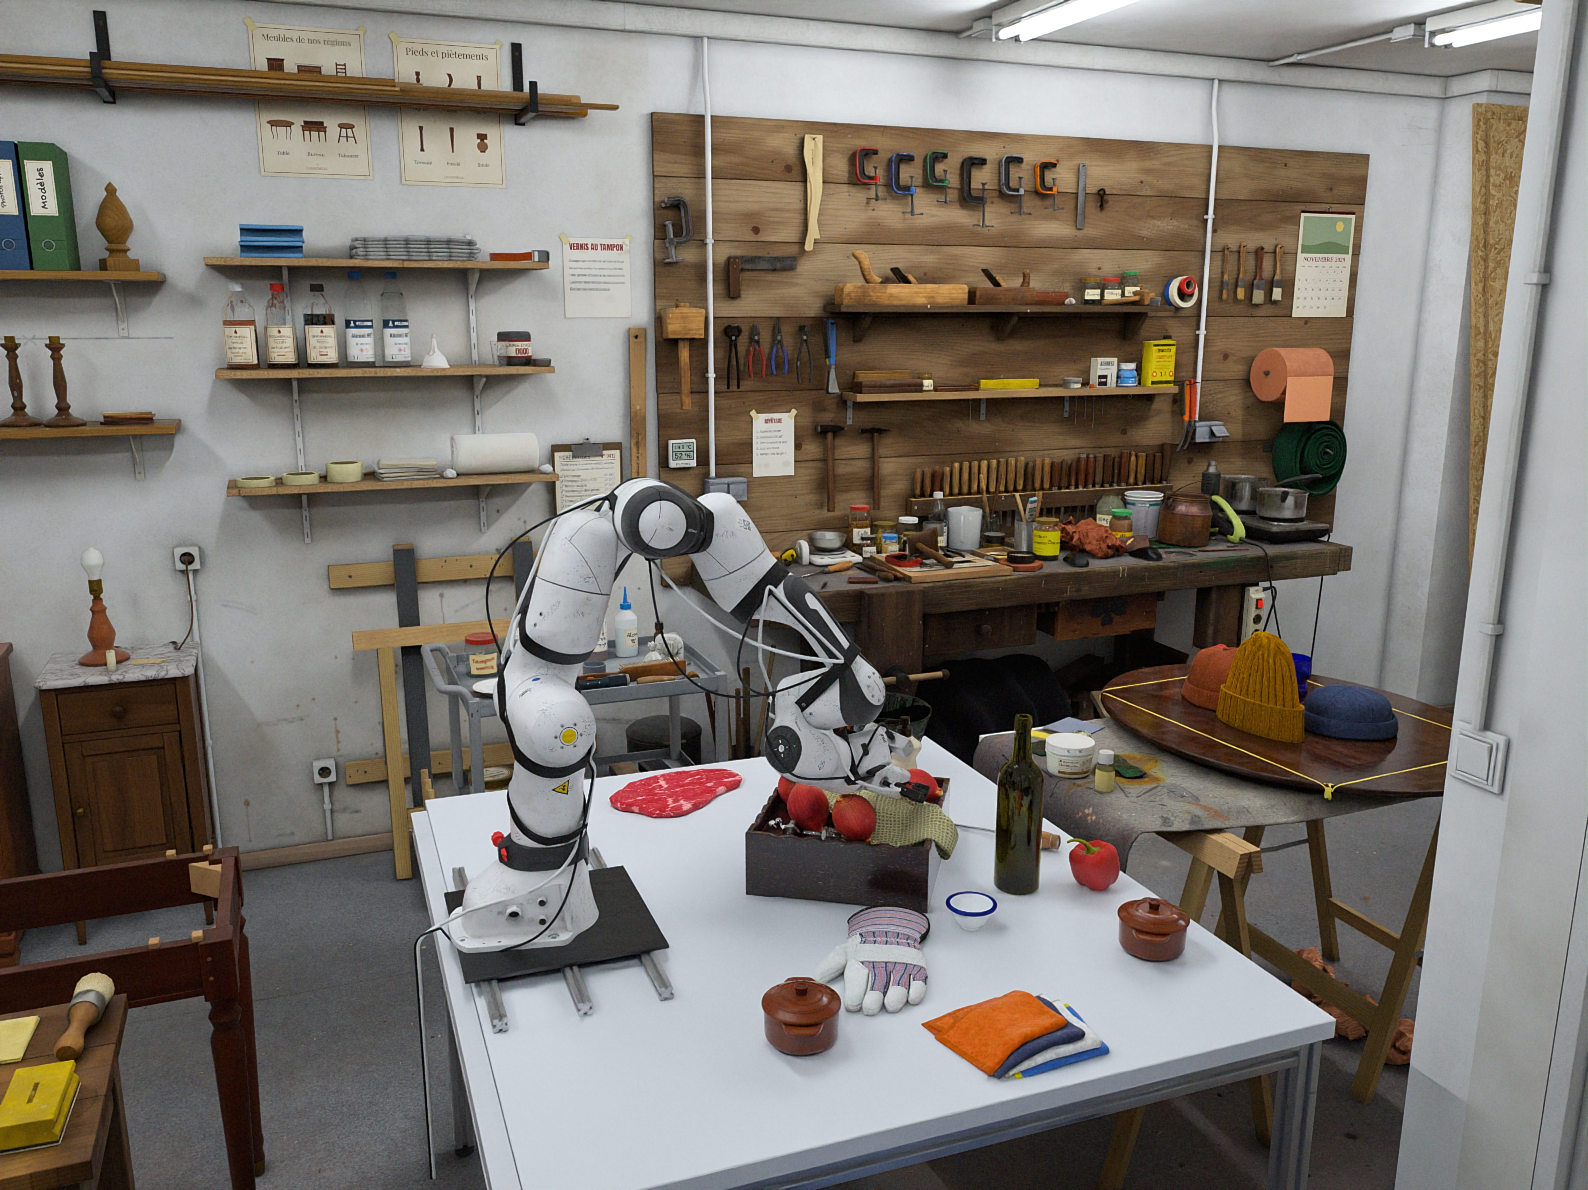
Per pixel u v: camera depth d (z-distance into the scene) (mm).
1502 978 1730
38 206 3197
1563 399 1578
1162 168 4631
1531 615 1644
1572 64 1532
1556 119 1537
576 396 4035
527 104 3600
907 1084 1583
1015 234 4466
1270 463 5104
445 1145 2666
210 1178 2564
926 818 2094
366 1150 2650
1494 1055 1752
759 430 4263
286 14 3515
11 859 3378
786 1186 1477
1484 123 4880
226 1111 2157
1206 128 4689
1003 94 4360
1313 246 4951
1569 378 1569
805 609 1895
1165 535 4541
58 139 3380
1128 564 4232
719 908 2045
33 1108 1463
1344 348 5120
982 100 4336
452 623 3925
